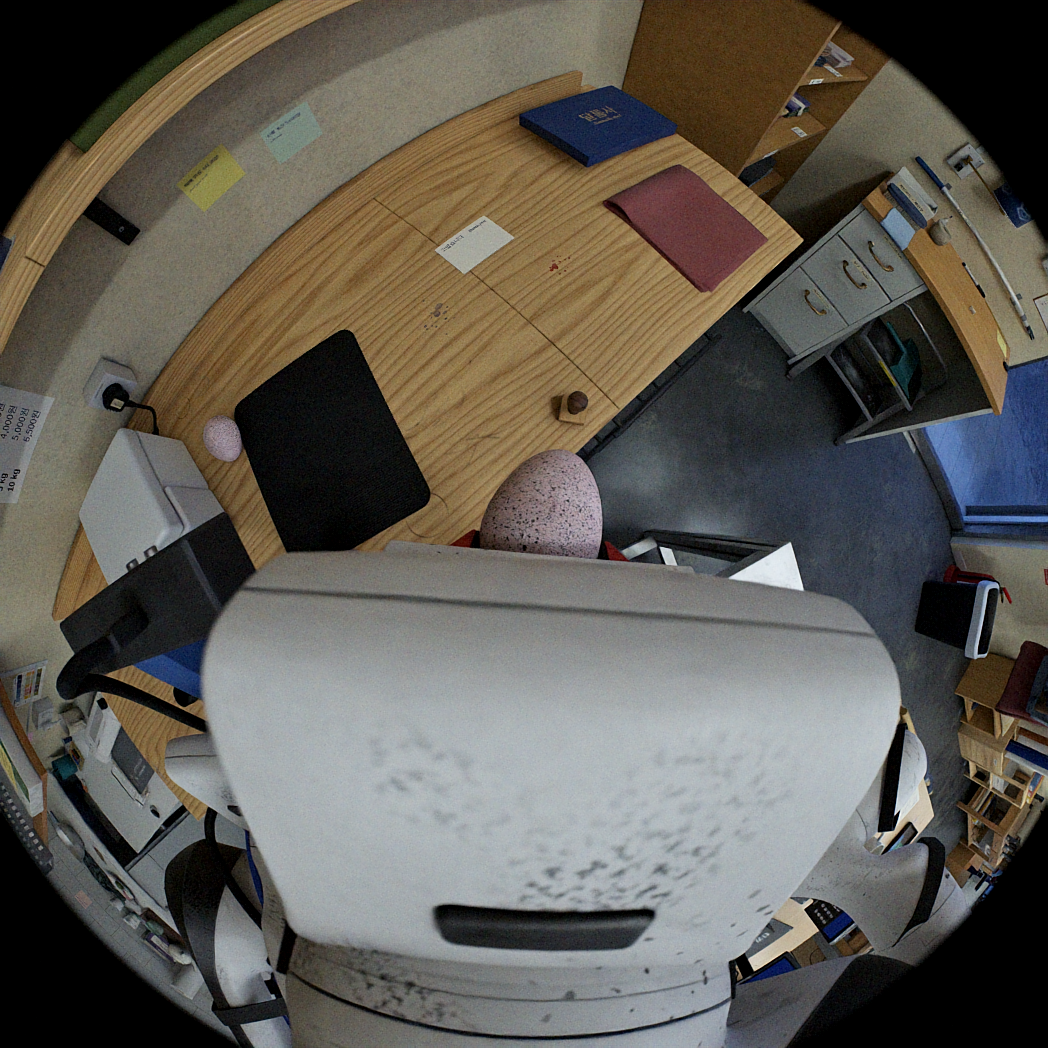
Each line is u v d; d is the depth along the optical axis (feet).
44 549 1.321
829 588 4.740
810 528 4.723
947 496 4.532
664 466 4.689
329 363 1.761
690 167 1.772
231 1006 0.205
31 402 0.817
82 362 1.025
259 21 0.198
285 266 1.727
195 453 1.768
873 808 0.801
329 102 1.009
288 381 1.759
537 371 1.784
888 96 1.036
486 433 1.785
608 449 4.679
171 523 1.293
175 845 3.052
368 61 0.891
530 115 1.563
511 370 1.782
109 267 0.839
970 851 4.202
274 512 1.768
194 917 0.317
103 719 1.948
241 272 1.570
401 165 1.652
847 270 2.746
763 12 0.580
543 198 1.769
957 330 1.926
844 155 2.221
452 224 1.766
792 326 4.105
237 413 1.758
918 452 4.736
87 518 1.244
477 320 1.777
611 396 1.789
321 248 1.759
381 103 1.197
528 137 1.759
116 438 1.242
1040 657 2.491
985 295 1.848
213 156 0.844
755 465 4.702
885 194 1.816
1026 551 2.843
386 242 1.764
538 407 1.786
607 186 1.771
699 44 1.127
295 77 0.757
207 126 0.691
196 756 0.349
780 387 4.692
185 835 3.355
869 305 2.820
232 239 1.341
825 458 4.713
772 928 1.696
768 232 1.783
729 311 4.669
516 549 0.603
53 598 1.557
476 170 1.761
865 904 0.548
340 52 0.757
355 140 1.337
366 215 1.759
